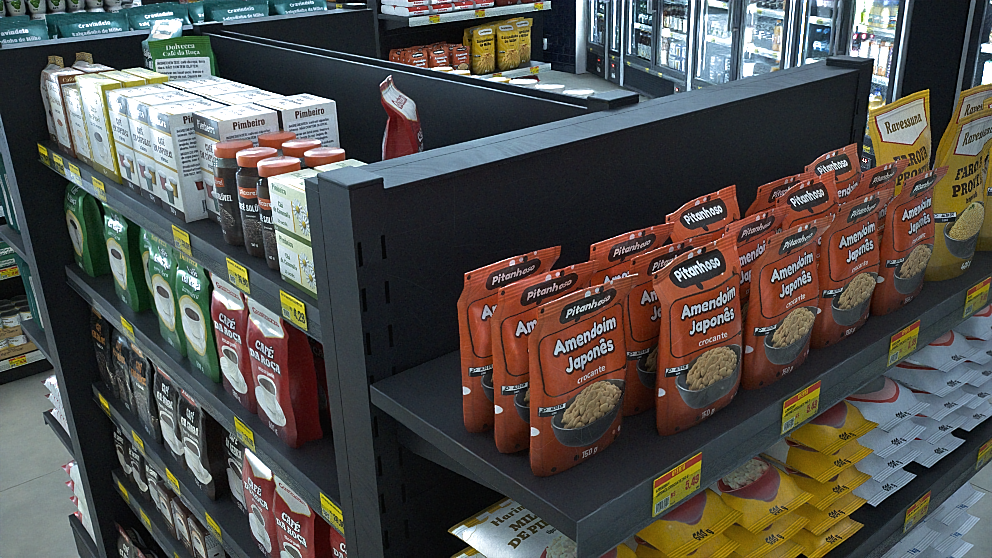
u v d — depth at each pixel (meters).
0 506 3.061
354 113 1.719
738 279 0.847
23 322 2.496
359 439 0.999
